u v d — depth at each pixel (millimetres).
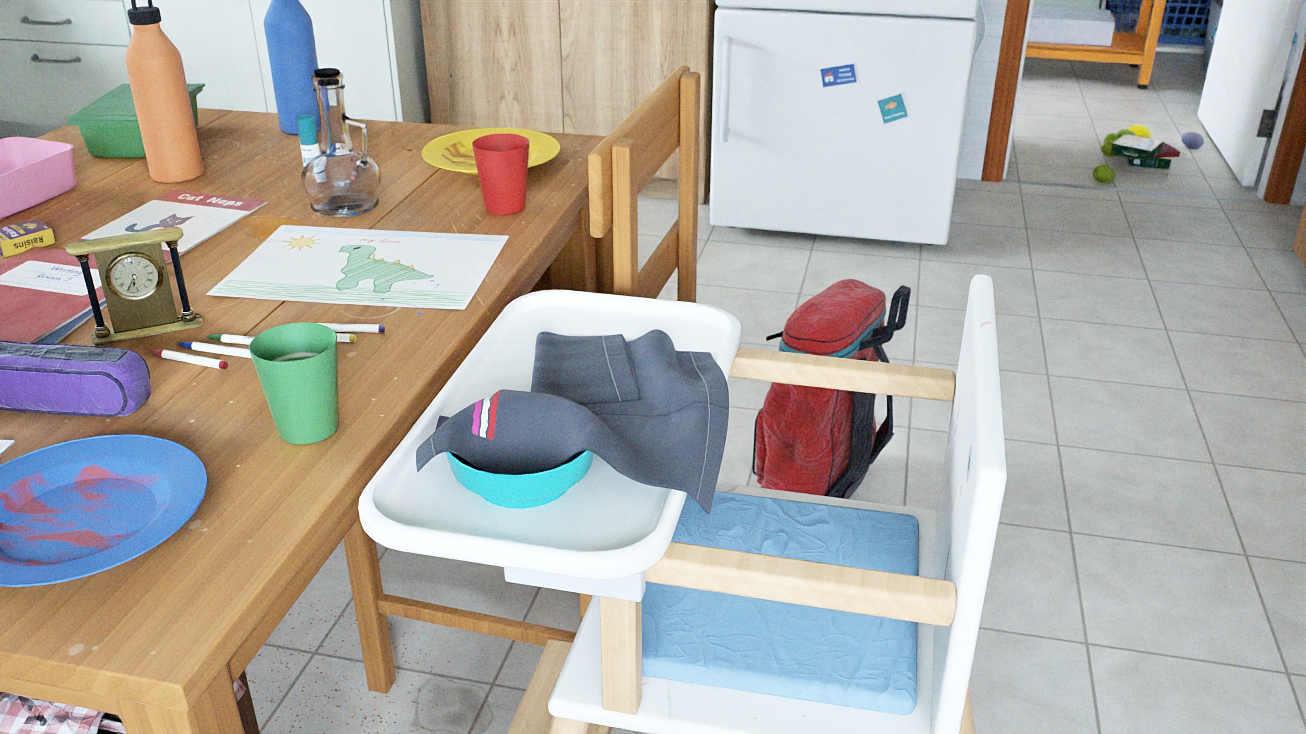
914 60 2971
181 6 3508
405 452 956
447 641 1865
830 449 2035
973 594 826
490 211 1486
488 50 3487
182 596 830
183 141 1574
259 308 1245
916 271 3141
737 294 3014
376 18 3382
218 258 1364
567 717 972
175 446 968
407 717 1721
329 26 3429
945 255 3237
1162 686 1774
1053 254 3243
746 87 3107
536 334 1167
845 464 2136
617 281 1339
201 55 3574
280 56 1721
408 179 1604
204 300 1263
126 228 1440
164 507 899
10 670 786
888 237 3219
